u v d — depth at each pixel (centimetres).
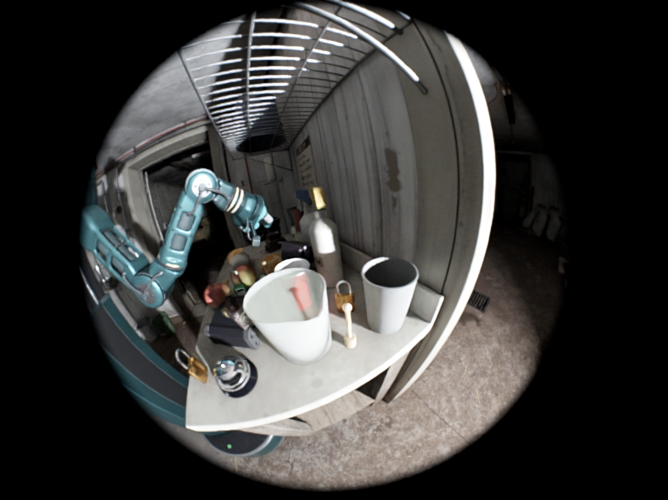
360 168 32.7
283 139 64.5
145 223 97.3
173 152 97.7
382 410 51.9
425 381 60.2
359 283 40.1
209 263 315.5
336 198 47.9
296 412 13.7
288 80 46.6
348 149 33.7
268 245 72.4
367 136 26.5
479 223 13.5
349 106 26.4
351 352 22.1
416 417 41.1
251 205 31.2
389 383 38.9
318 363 21.0
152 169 144.8
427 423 34.9
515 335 49.1
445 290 20.9
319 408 46.2
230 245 433.0
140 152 61.8
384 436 36.3
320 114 37.7
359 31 5.4
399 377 39.5
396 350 20.4
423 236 22.9
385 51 7.5
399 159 22.5
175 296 128.3
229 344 24.3
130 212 75.9
